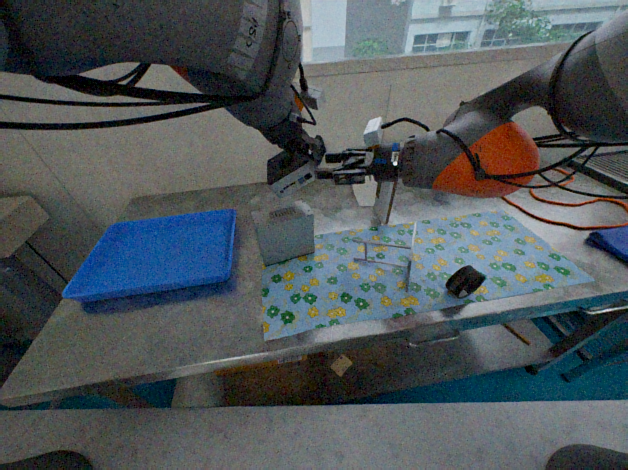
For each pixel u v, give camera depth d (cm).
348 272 59.4
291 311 52.3
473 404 50.3
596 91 25.8
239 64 20.6
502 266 58.6
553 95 29.3
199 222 75.8
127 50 16.3
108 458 46.7
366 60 74.3
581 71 26.6
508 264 58.9
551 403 49.8
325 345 47.7
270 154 89.3
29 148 76.5
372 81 78.8
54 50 14.5
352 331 48.5
